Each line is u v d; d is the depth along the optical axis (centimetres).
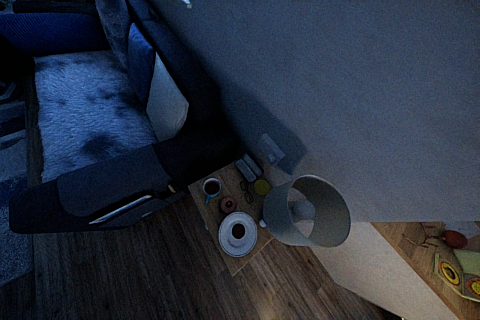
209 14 56.7
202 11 59.9
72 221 51.5
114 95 100.4
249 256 55.5
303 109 39.6
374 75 24.4
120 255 87.4
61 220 47.7
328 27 26.8
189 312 80.8
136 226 96.3
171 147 64.4
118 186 52.3
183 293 84.2
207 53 73.4
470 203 21.9
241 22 44.4
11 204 44.1
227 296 87.3
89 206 49.3
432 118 21.2
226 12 48.0
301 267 102.8
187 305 82.1
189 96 60.7
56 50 103.8
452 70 18.1
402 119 24.0
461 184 21.8
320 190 42.5
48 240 84.6
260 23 38.8
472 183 20.8
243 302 87.3
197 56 86.3
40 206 44.9
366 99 26.8
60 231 52.4
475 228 60.8
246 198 67.0
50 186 48.0
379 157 29.3
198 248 96.8
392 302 65.3
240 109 70.6
